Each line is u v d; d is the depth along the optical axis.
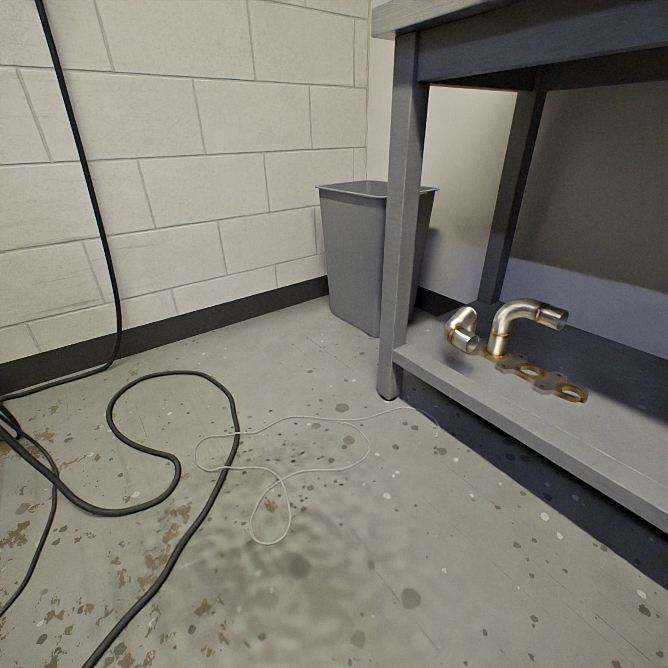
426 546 0.644
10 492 0.761
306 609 0.562
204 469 0.797
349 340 1.289
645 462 0.578
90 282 1.075
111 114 0.954
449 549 0.638
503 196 0.977
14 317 0.999
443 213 1.266
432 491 0.742
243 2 1.031
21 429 0.873
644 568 0.604
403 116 0.657
